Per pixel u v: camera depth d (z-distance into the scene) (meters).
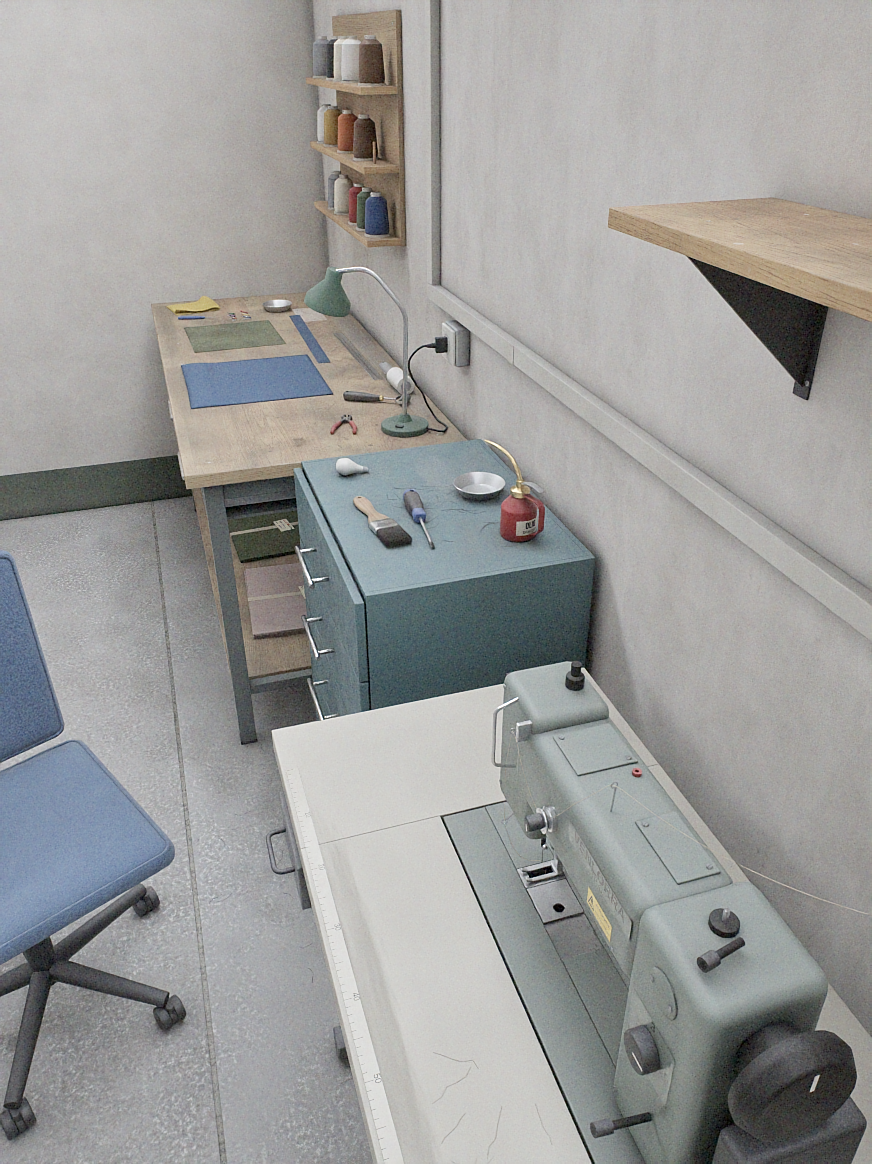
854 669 1.092
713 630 1.376
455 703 1.504
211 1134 1.670
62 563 3.498
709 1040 0.724
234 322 3.260
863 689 1.083
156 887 2.155
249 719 2.552
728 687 1.361
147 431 3.815
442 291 2.301
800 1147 0.743
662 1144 0.831
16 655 1.784
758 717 1.299
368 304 3.162
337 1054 1.799
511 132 1.793
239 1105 1.715
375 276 2.176
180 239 3.494
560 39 1.544
